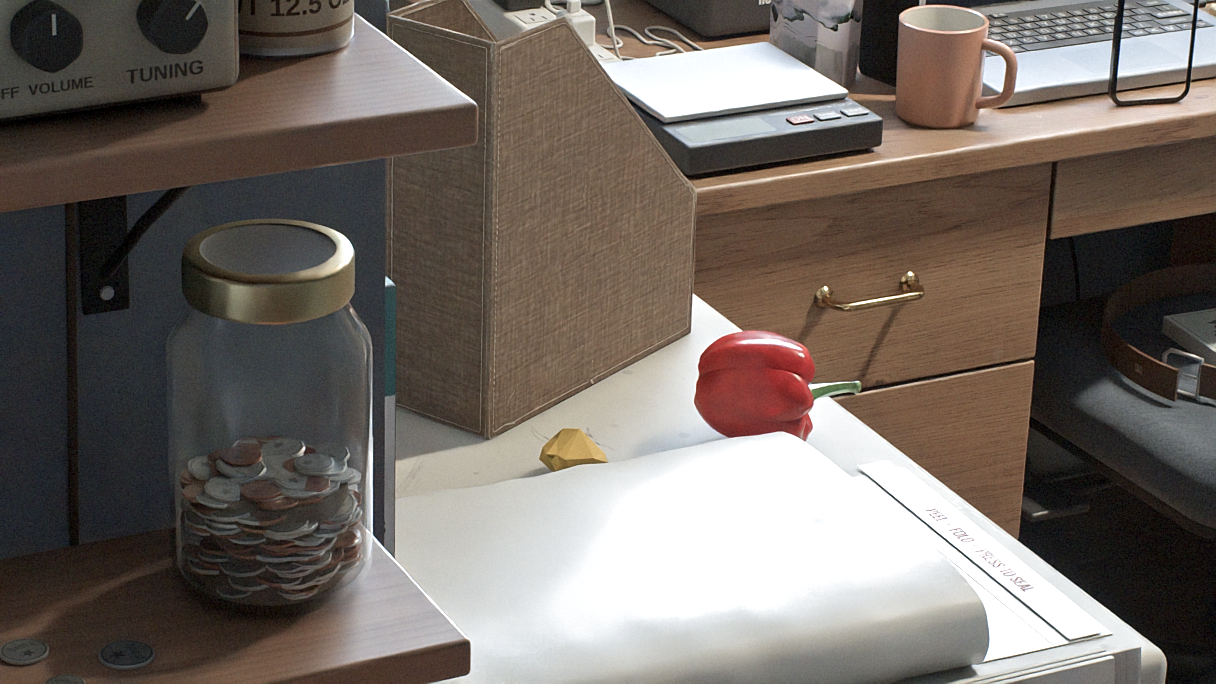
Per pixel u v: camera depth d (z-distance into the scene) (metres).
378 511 1.611
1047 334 3.305
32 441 1.511
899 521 2.155
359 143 1.310
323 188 1.530
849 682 2.040
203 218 1.508
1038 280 3.068
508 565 2.082
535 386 2.415
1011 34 3.203
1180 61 3.144
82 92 1.284
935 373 3.054
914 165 2.936
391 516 1.852
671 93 2.945
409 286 2.384
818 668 2.025
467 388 2.380
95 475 1.533
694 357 2.534
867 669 2.040
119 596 1.479
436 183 2.337
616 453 2.372
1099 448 3.169
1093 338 3.298
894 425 3.055
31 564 1.505
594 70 2.371
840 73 3.084
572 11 3.076
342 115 1.310
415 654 1.441
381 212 1.549
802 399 2.337
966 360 3.065
